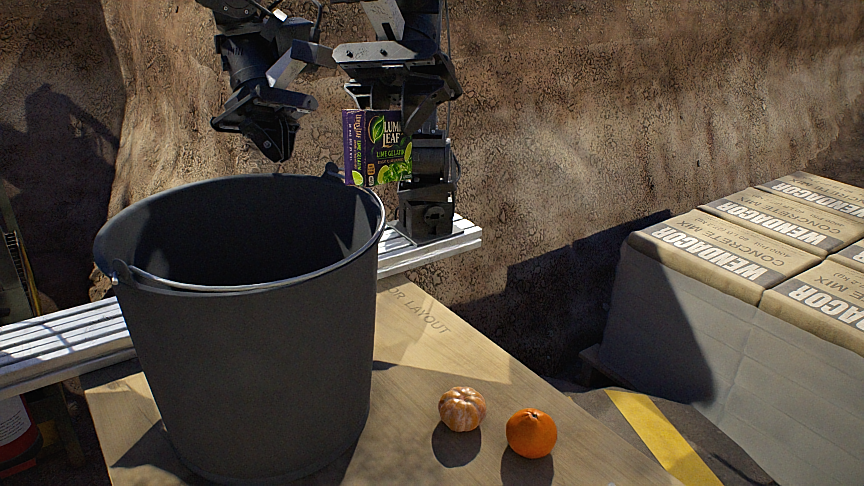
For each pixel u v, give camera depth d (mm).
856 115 3749
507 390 773
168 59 2008
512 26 1900
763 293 1401
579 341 2105
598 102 2229
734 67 2883
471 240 1125
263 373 541
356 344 609
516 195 2002
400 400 751
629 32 2233
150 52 2160
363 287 586
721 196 2813
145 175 2282
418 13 565
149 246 663
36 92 2771
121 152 2538
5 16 2622
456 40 1763
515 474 650
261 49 729
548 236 2058
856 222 1773
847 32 3546
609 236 2283
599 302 2221
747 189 2001
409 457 668
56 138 2790
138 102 2483
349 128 528
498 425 716
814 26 3285
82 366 776
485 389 773
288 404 572
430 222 1047
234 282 776
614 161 2334
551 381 1678
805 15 3165
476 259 1885
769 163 3061
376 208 648
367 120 522
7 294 1325
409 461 663
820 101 3339
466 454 674
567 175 2147
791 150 3155
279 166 1511
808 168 3257
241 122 709
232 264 765
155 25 2066
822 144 3349
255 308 502
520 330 1963
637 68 2327
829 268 1509
